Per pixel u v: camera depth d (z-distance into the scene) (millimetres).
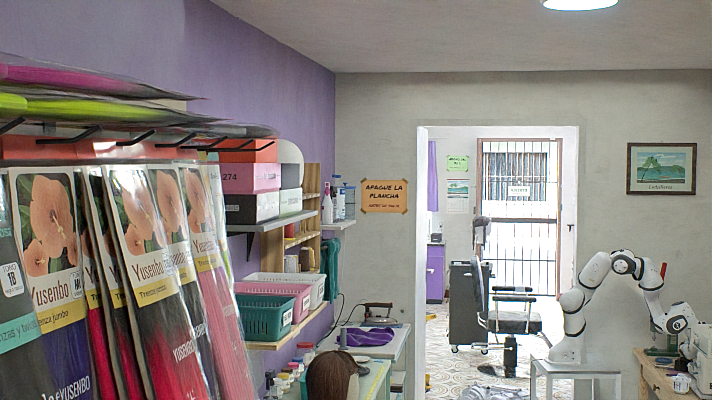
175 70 1588
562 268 10522
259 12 2909
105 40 1296
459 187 10686
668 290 4667
